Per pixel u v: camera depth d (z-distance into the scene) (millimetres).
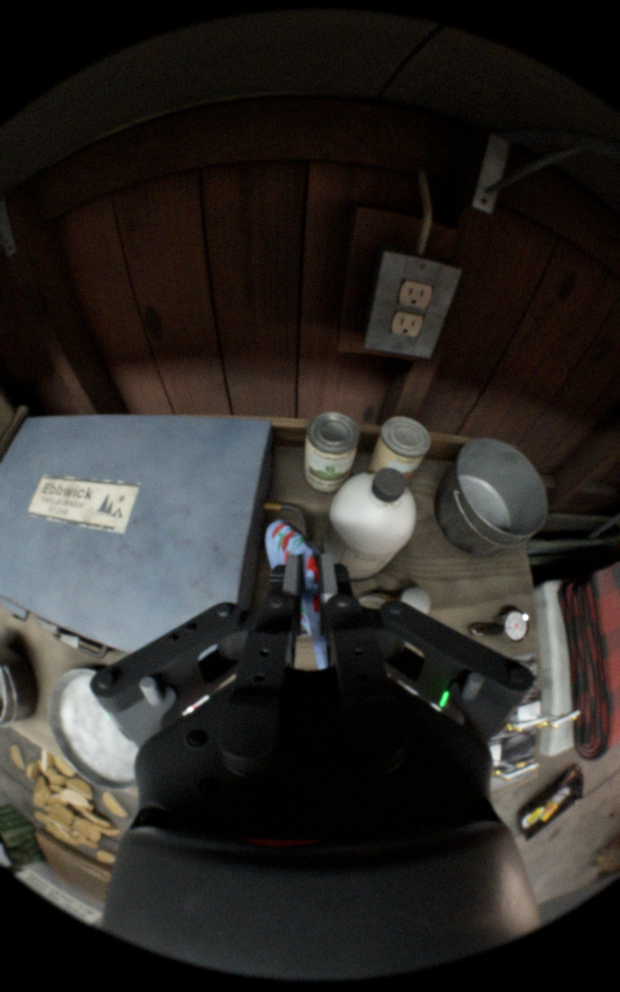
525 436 626
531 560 650
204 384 547
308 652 376
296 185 240
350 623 92
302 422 499
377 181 229
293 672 74
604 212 130
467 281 272
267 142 162
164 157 155
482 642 389
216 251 320
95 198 180
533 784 699
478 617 410
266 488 441
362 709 53
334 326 439
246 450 380
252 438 391
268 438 398
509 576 446
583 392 473
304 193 253
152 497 337
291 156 181
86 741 253
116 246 278
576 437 599
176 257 318
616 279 234
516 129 65
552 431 596
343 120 135
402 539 311
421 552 461
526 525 430
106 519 315
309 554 143
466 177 163
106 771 234
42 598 252
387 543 305
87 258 280
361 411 607
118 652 342
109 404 519
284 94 110
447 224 232
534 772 260
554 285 300
